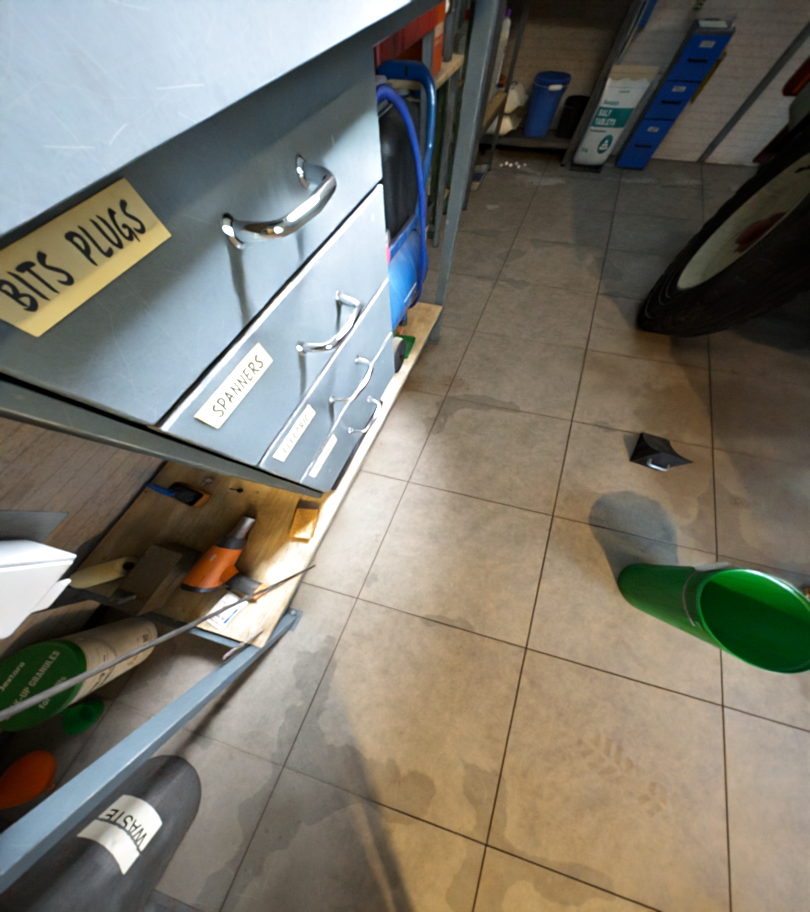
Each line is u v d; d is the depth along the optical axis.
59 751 0.655
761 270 0.725
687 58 1.359
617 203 1.613
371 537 0.847
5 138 0.074
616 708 0.669
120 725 0.673
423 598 0.775
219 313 0.181
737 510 0.861
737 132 1.656
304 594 0.785
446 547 0.831
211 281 0.167
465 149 0.571
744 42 1.388
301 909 0.550
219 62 0.110
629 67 1.429
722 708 0.667
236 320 0.195
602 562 0.806
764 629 0.590
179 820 0.553
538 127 1.707
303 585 0.795
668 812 0.595
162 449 0.197
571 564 0.805
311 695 0.690
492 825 0.592
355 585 0.792
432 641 0.733
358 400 0.506
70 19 0.077
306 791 0.619
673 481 0.904
